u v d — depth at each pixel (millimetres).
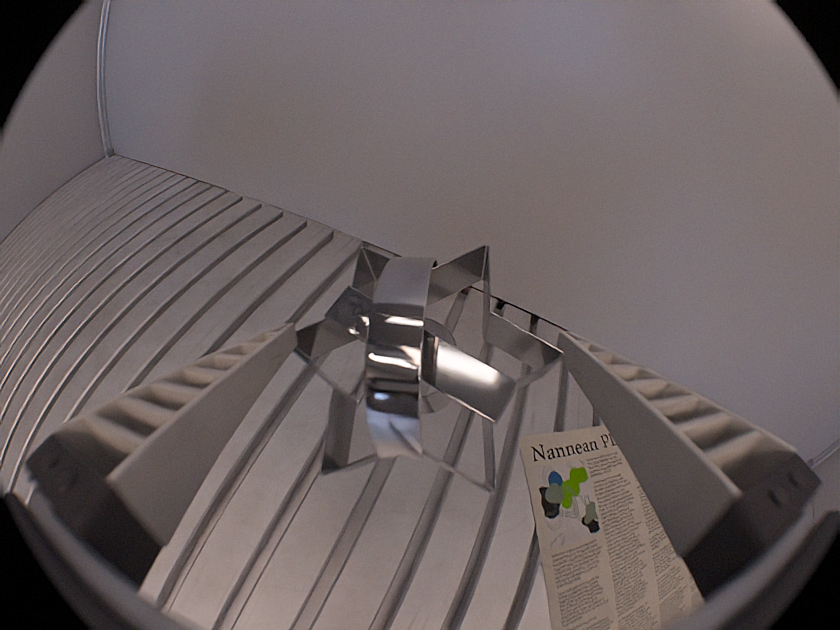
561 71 150
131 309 184
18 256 136
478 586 128
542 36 137
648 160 164
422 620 109
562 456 198
